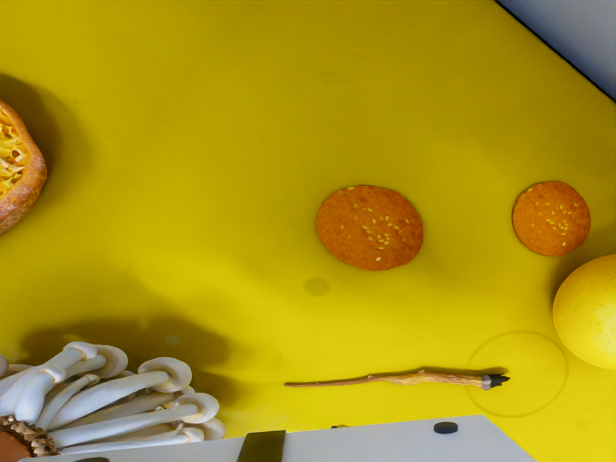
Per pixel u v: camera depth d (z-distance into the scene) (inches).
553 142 11.02
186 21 8.03
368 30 9.06
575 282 10.51
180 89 8.22
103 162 8.07
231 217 8.95
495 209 10.88
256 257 9.27
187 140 8.42
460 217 10.61
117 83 7.89
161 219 8.56
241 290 9.32
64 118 7.75
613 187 11.94
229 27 8.26
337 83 9.07
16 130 7.02
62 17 7.44
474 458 4.33
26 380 6.48
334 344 10.26
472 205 10.65
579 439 13.62
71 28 7.51
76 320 8.47
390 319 10.59
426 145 9.96
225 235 8.99
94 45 7.67
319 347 10.15
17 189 7.19
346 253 9.76
